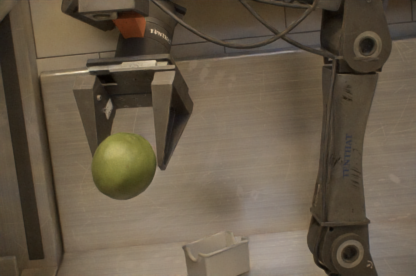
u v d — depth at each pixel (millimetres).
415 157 1963
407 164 1966
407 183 1975
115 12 1317
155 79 1340
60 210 1983
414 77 1926
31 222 1936
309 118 1943
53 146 1953
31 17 1925
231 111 1939
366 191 1978
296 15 1928
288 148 1957
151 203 1981
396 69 1922
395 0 1922
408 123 1947
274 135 1951
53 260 1959
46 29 1931
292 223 1992
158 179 1970
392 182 1974
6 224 1941
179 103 1361
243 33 1935
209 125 1945
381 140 1954
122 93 1398
